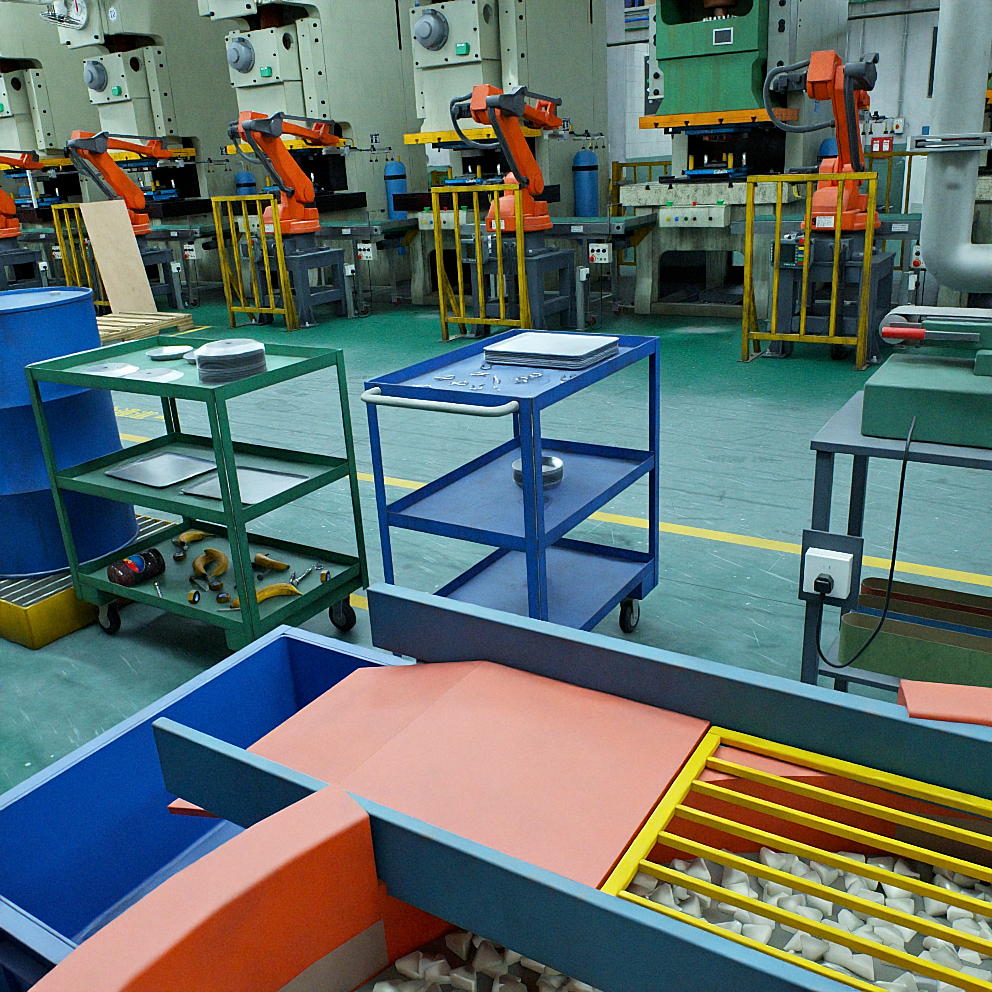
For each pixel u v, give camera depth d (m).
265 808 0.681
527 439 2.033
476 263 7.112
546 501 2.436
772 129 8.082
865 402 1.802
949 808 0.679
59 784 0.942
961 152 1.472
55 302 2.904
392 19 10.305
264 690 1.180
